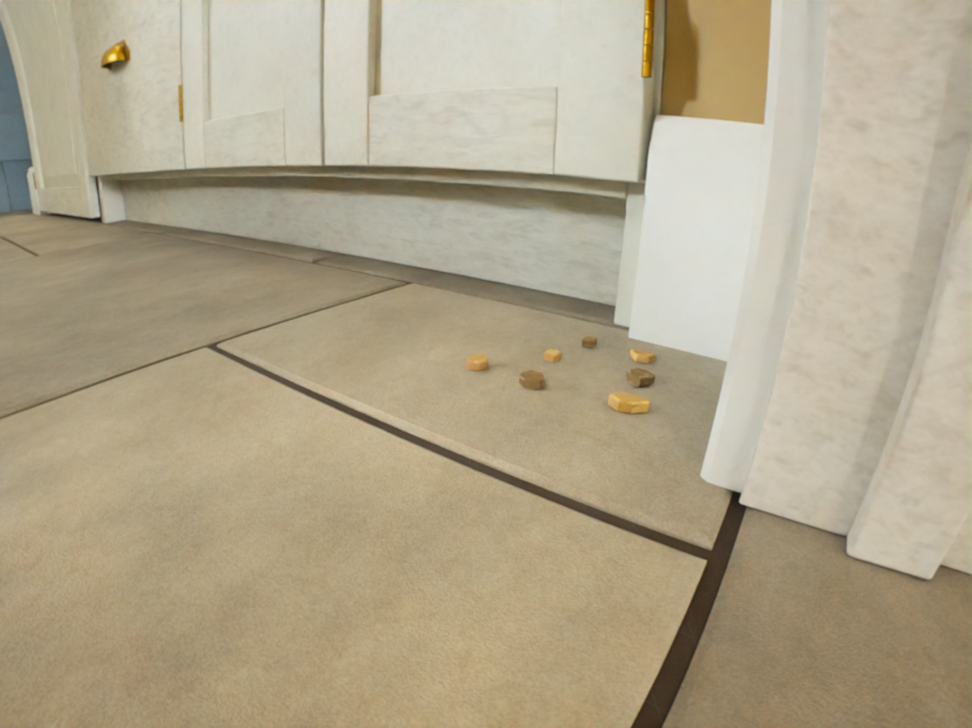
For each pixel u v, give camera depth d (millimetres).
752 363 170
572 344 330
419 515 173
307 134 461
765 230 155
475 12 339
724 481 188
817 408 154
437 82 376
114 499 164
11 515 146
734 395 177
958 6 99
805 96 134
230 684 105
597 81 301
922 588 131
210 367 278
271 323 356
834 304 142
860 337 140
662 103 303
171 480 179
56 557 133
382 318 367
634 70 286
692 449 216
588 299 426
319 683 110
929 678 103
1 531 139
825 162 131
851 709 97
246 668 111
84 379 254
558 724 103
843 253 136
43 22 849
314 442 212
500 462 206
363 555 153
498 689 112
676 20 279
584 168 325
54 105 928
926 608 123
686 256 307
